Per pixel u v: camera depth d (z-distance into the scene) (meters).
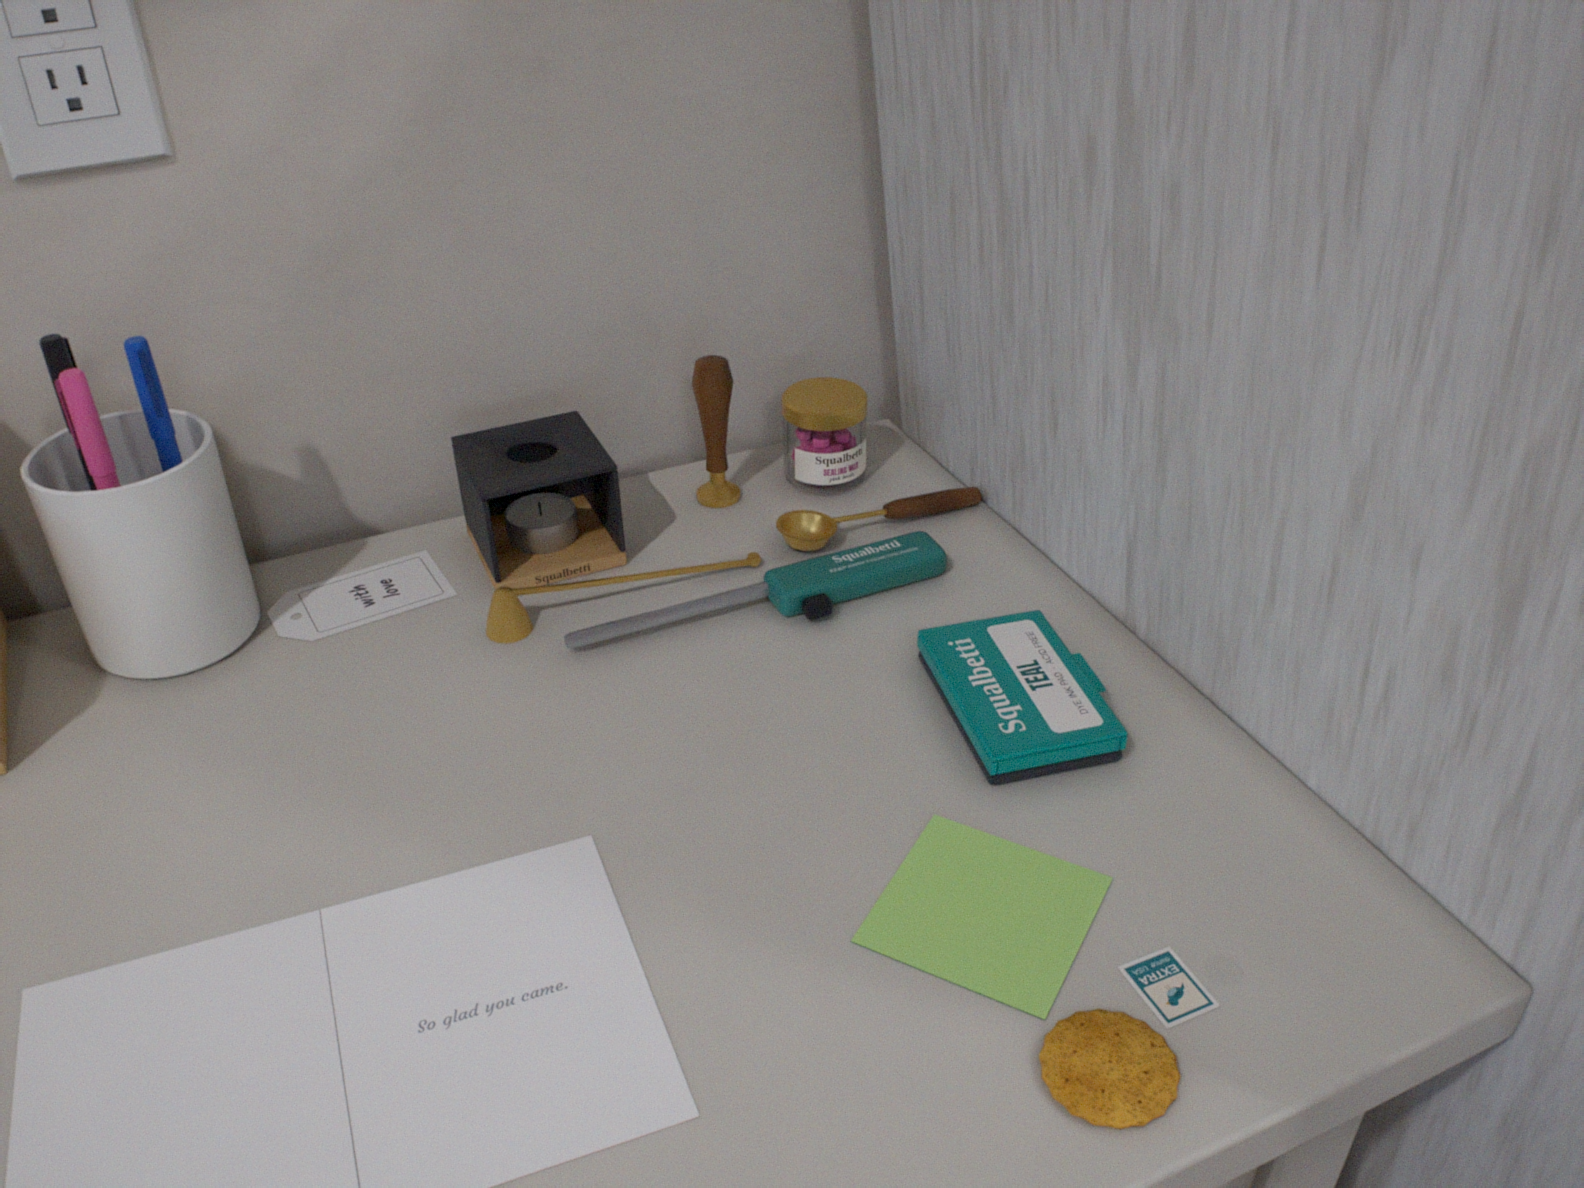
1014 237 0.628
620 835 0.540
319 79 0.623
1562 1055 0.467
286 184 0.641
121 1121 0.431
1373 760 0.513
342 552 0.721
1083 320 0.598
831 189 0.766
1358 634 0.497
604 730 0.595
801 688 0.618
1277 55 0.433
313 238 0.659
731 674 0.627
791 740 0.588
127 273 0.631
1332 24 0.407
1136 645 0.641
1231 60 0.454
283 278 0.663
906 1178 0.413
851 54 0.729
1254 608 0.553
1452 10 0.365
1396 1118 0.580
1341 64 0.409
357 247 0.671
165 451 0.612
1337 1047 0.449
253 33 0.601
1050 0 0.537
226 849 0.536
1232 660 0.581
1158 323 0.547
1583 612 0.395
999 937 0.492
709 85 0.704
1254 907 0.503
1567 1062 0.466
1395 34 0.386
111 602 0.601
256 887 0.518
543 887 0.517
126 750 0.587
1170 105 0.492
